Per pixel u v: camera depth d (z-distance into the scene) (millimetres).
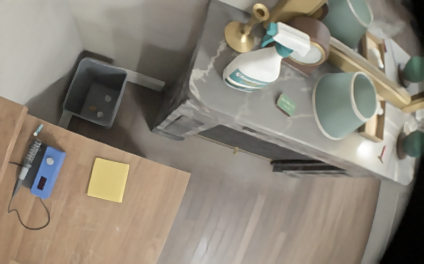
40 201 838
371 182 1516
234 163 1608
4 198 839
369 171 585
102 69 1450
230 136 1337
